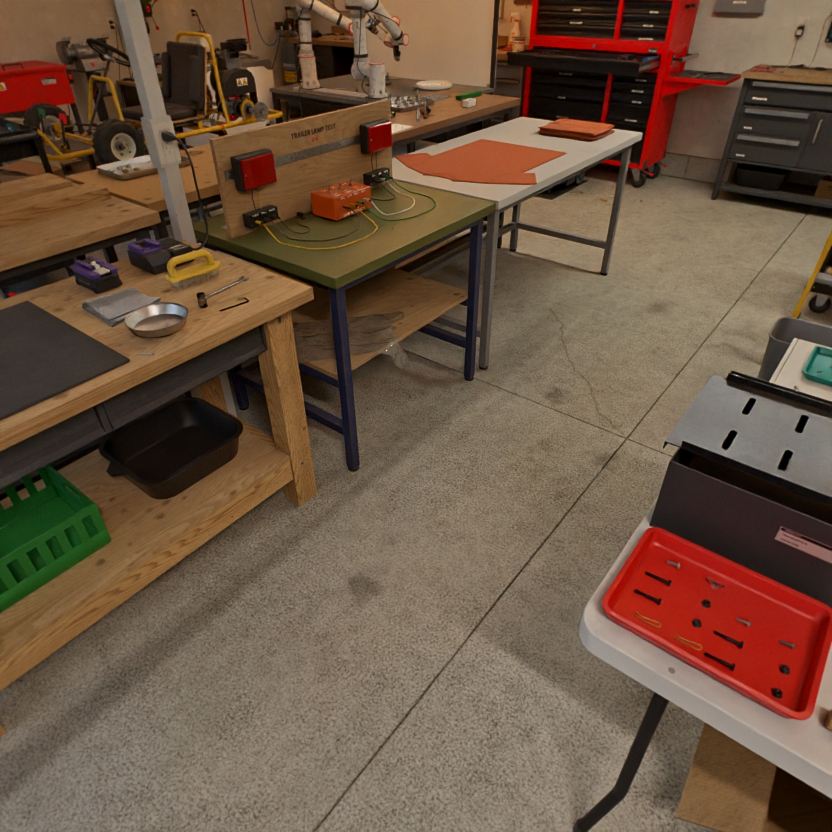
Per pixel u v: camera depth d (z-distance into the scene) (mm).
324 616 1774
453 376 2804
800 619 901
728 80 4417
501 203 2354
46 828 1346
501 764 1443
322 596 1830
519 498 2159
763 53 4578
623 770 1160
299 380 1893
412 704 1561
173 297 1673
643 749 1097
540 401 2638
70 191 2012
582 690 1588
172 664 1656
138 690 1598
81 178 2264
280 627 1745
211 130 4102
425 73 5306
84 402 1304
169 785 1412
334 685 1604
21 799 1393
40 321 1543
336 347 1974
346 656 1670
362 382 2770
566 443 2405
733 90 4801
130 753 1471
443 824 1344
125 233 1927
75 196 1975
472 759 1452
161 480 1755
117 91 5891
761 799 1150
